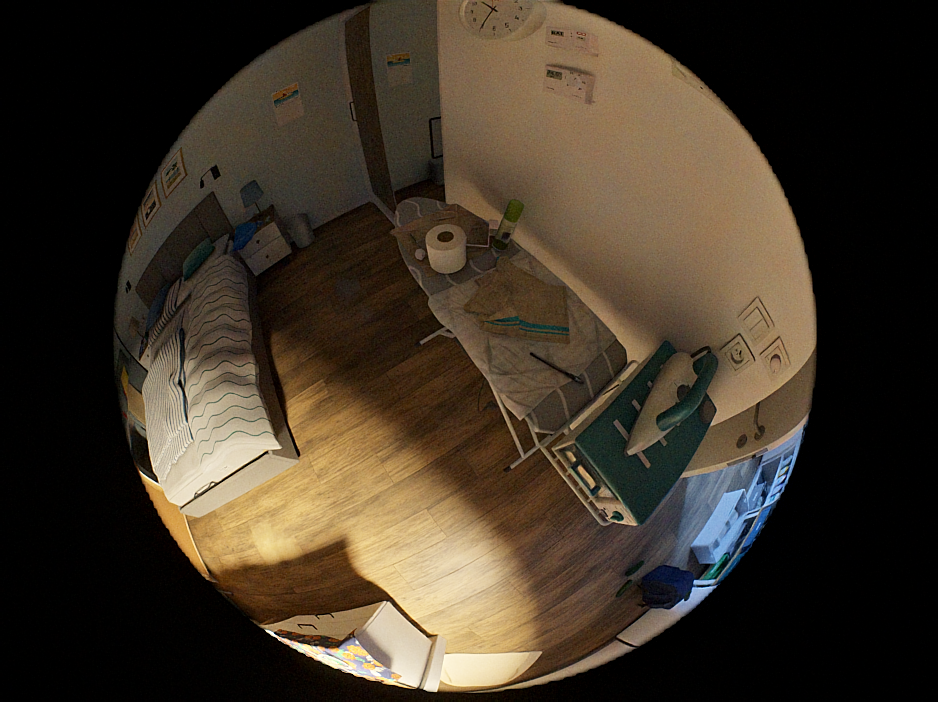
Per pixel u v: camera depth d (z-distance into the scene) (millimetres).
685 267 423
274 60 517
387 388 1532
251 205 1611
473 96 604
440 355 1632
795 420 169
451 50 479
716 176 235
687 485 1142
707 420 382
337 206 2302
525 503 1216
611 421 420
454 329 673
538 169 634
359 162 2059
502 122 608
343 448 1352
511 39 314
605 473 377
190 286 1263
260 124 1088
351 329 1726
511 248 812
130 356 962
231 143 1009
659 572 779
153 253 924
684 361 403
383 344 1670
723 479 1085
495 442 1383
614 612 745
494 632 789
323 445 1353
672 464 367
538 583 969
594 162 475
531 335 659
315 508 1163
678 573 623
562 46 248
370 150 1762
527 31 260
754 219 199
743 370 347
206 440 771
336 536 1092
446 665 573
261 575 812
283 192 1788
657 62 124
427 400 1499
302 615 637
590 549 1047
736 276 305
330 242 2180
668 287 491
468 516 1190
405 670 298
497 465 1323
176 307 1214
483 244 819
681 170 303
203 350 963
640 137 332
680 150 273
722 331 389
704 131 187
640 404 431
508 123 594
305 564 960
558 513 1177
